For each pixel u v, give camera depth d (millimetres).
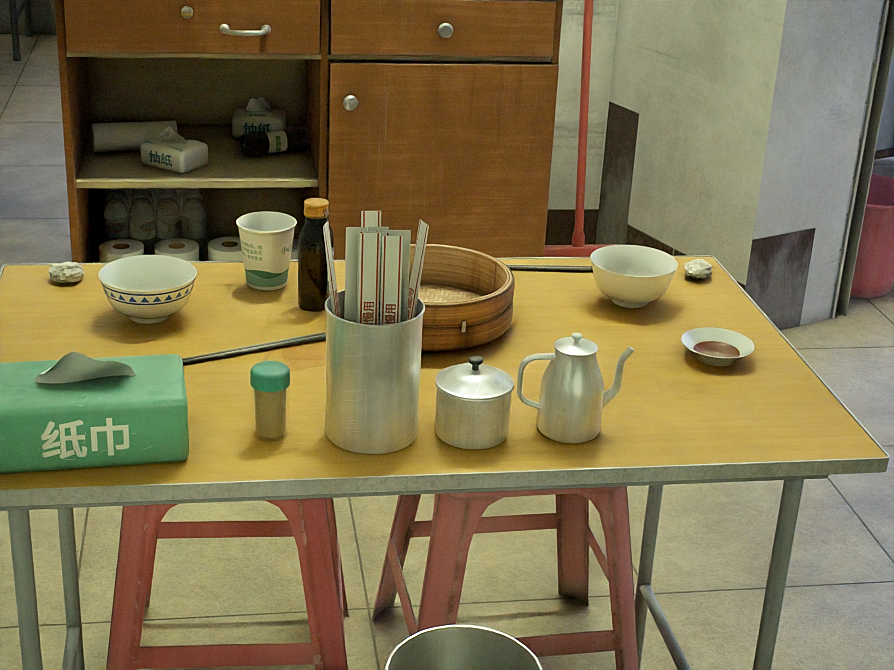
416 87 3220
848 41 3371
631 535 2710
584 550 2434
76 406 1396
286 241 1847
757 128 3375
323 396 1600
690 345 1746
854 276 3830
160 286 1812
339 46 3153
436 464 1472
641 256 1925
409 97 3227
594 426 1526
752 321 1855
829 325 3684
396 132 3256
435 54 3195
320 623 2054
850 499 2873
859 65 3421
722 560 2645
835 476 2957
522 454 1500
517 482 1470
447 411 1494
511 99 3266
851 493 2895
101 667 2274
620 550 2092
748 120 3397
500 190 3355
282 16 3107
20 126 4949
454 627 968
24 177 4453
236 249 3488
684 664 2014
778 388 1675
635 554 2650
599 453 1510
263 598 2466
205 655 2045
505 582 2546
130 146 3426
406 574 2554
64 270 1851
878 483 2938
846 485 2924
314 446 1494
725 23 3407
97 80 3604
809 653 2397
